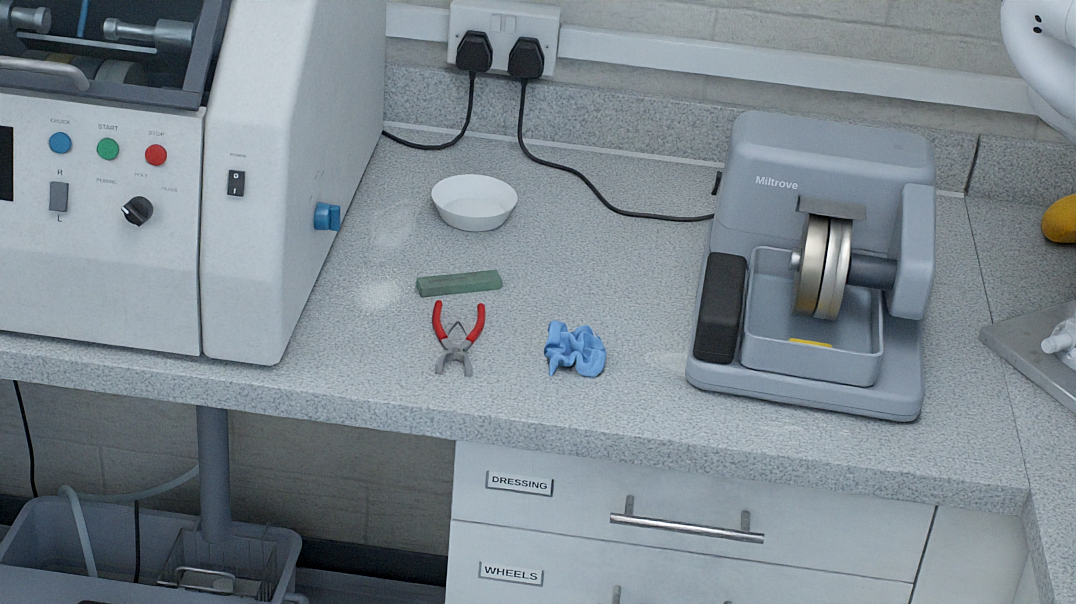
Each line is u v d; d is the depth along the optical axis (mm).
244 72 1613
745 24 2106
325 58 1725
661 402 1726
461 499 1788
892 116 2152
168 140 1610
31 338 1733
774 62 2103
